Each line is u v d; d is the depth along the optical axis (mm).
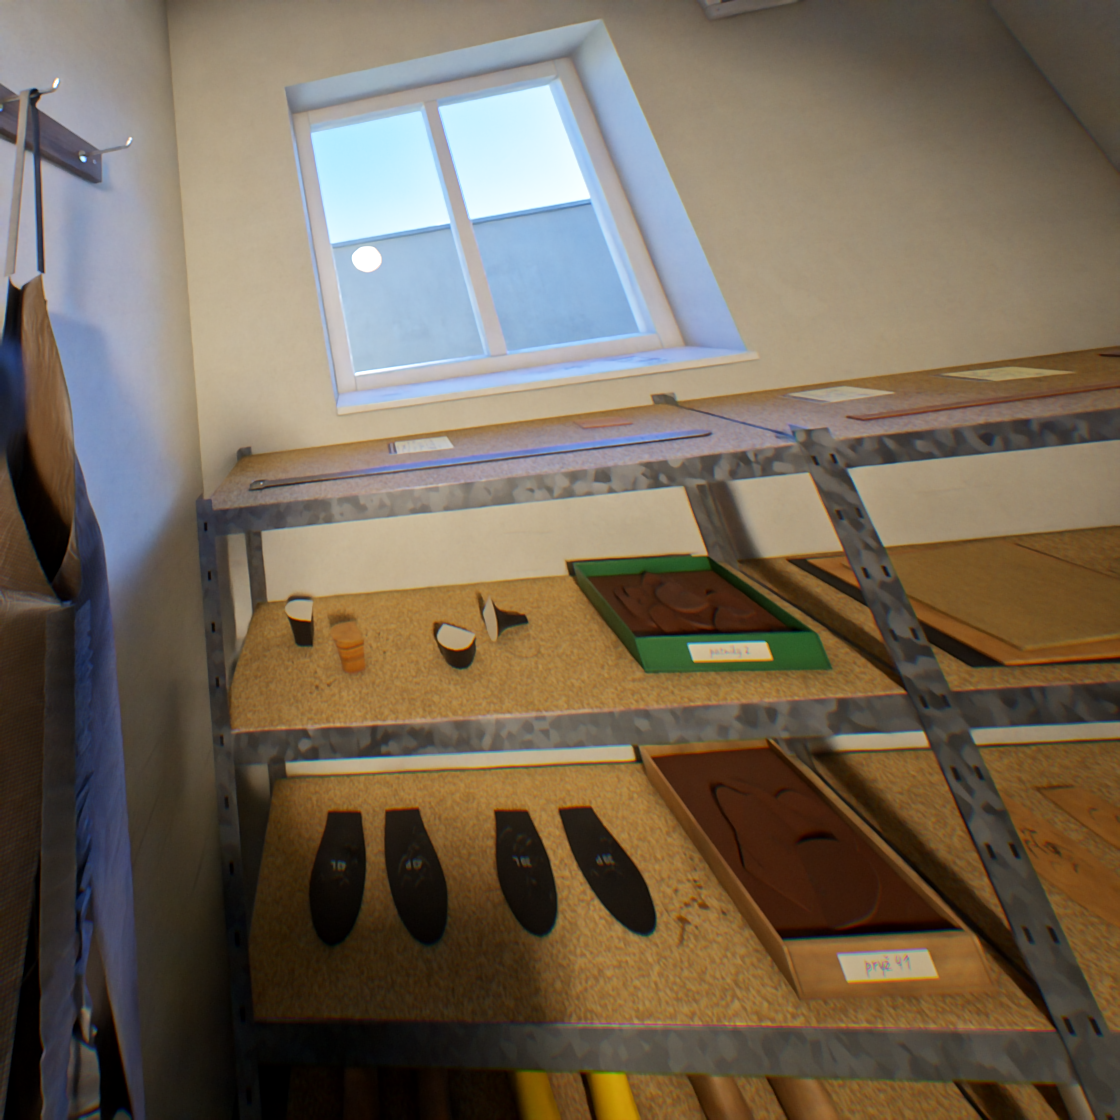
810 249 936
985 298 868
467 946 573
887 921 518
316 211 1305
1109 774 644
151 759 628
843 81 1019
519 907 600
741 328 917
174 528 819
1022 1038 452
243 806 829
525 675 637
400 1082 642
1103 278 848
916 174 944
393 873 657
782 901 547
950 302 874
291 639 785
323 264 1259
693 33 1104
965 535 779
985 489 792
